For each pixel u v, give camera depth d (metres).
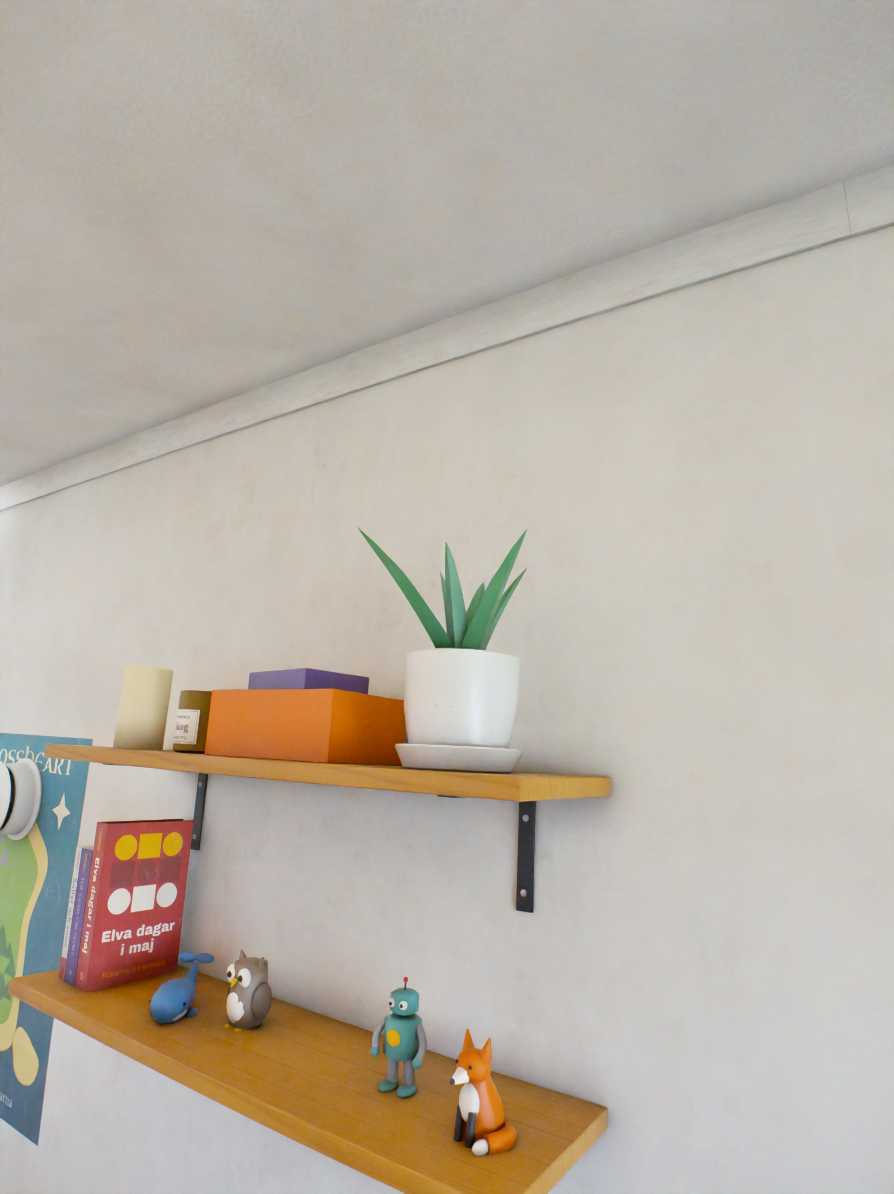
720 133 0.674
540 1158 0.569
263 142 0.712
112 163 0.744
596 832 0.735
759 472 0.724
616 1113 0.660
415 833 0.859
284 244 0.862
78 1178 1.062
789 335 0.737
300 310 0.994
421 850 0.848
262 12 0.578
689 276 0.811
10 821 1.322
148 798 1.165
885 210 0.700
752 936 0.632
